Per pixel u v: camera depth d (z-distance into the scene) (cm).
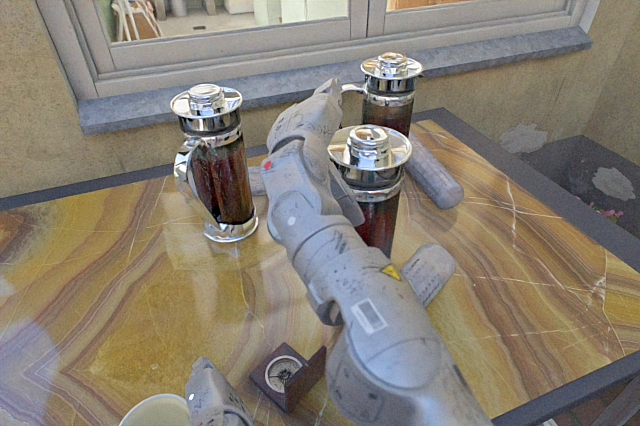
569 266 73.0
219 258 75.6
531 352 60.1
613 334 62.3
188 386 41.1
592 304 66.6
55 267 74.5
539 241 78.0
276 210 34.1
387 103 76.1
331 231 31.2
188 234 80.8
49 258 76.3
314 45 115.9
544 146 169.3
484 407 54.1
